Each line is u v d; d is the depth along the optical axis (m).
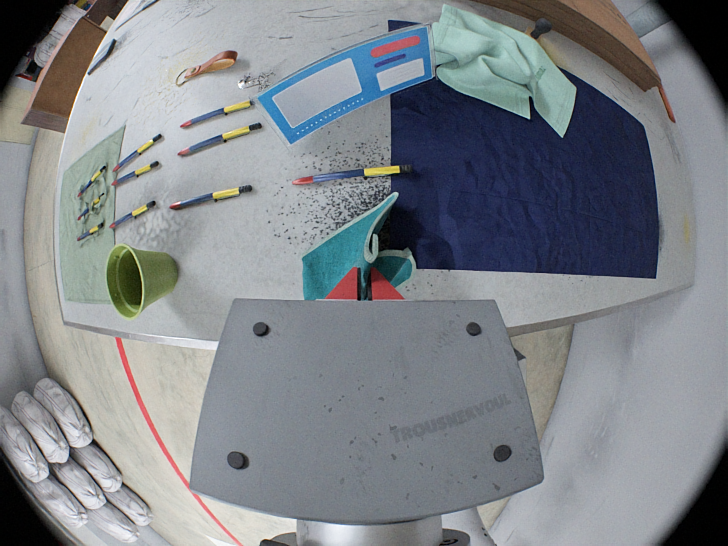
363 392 0.079
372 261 0.136
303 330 0.096
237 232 0.286
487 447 0.063
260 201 0.280
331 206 0.281
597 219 0.273
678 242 0.269
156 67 0.239
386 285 0.145
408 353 0.090
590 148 0.256
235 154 0.271
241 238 0.287
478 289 0.292
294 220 0.283
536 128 0.257
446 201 0.277
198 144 0.261
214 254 0.290
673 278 0.283
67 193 0.269
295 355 0.088
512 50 0.211
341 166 0.274
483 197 0.275
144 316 0.305
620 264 0.282
